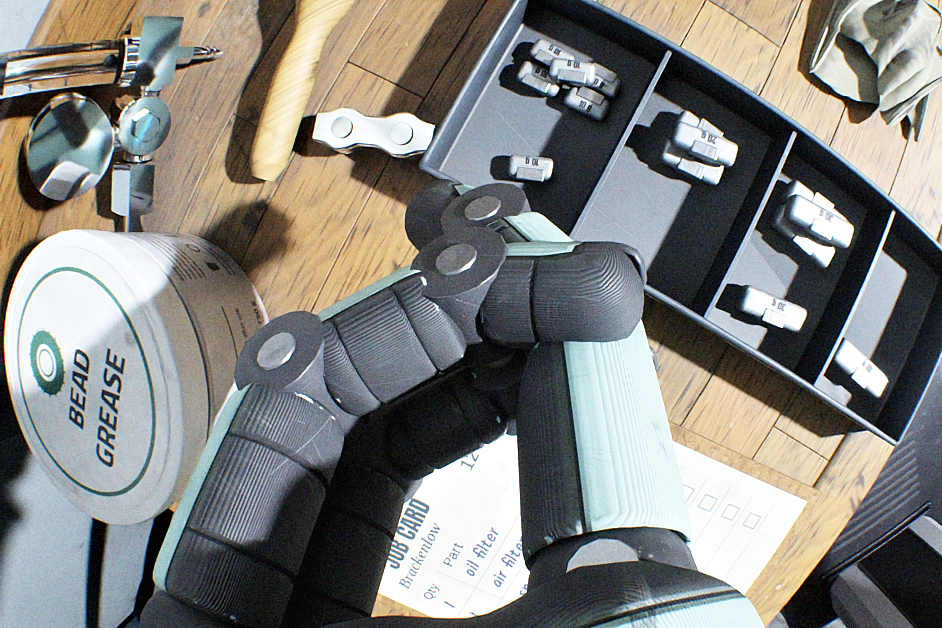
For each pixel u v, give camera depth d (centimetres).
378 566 11.2
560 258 10.2
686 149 21.9
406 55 24.0
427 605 26.6
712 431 25.0
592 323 9.8
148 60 20.2
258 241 25.4
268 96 22.5
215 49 23.7
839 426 24.6
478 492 25.6
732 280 23.9
